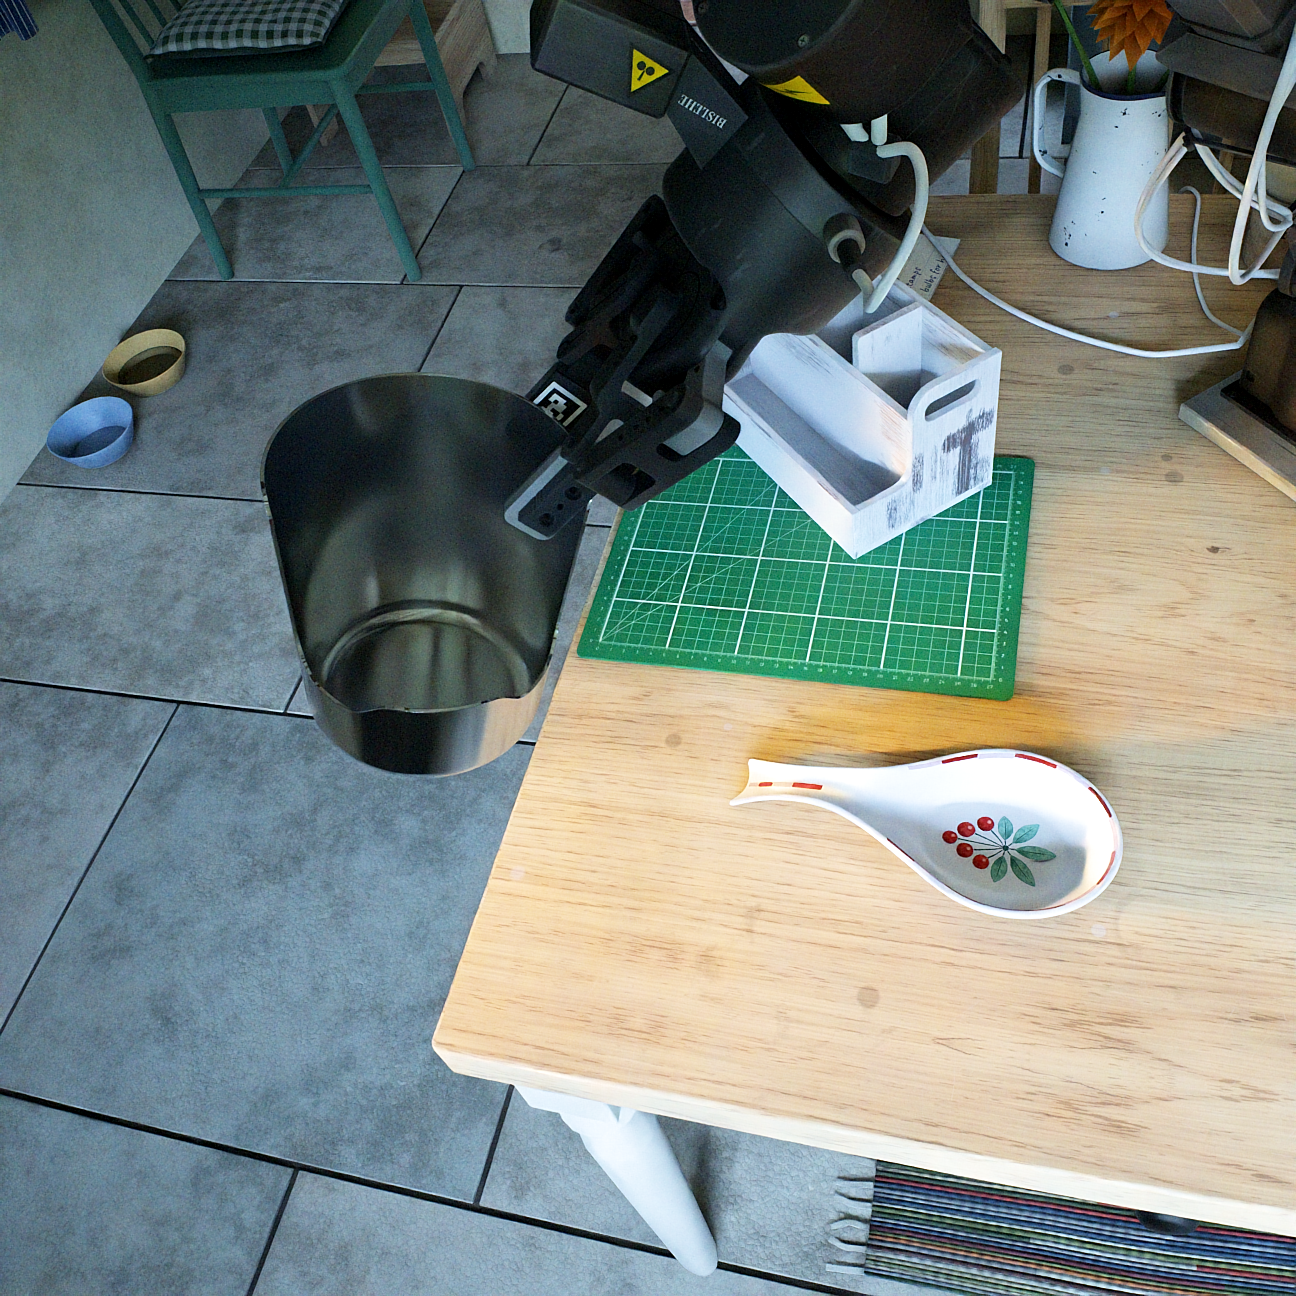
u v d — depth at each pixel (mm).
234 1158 1490
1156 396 946
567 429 483
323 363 2427
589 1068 701
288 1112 1515
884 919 726
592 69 357
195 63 2299
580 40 351
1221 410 906
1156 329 990
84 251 2464
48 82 2323
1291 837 716
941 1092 662
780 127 373
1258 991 666
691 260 430
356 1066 1537
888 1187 1346
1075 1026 671
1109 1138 634
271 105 2294
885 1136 653
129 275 2595
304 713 1896
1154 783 751
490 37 2994
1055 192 2375
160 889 1743
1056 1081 656
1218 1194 610
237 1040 1584
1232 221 1056
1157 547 859
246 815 1797
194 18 2262
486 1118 1471
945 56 355
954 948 709
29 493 2330
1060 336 1003
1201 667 795
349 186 2411
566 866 781
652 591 906
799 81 330
